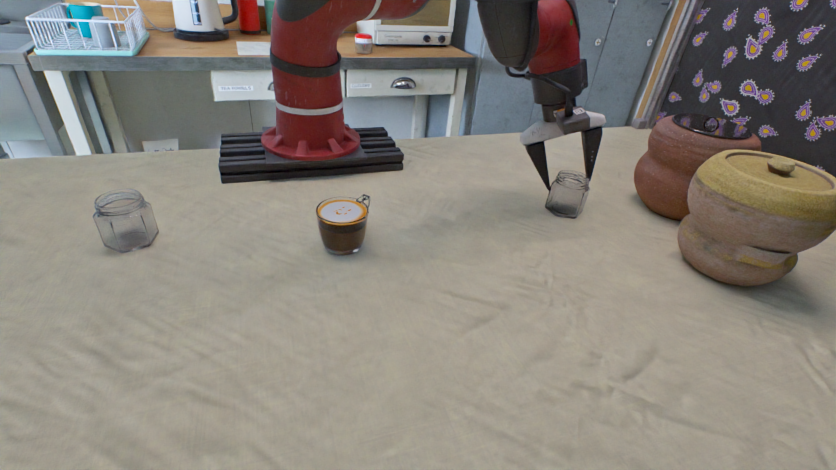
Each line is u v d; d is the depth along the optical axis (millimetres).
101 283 585
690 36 1187
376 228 749
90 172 838
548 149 1125
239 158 849
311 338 531
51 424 419
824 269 747
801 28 951
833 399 516
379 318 568
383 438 430
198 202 776
